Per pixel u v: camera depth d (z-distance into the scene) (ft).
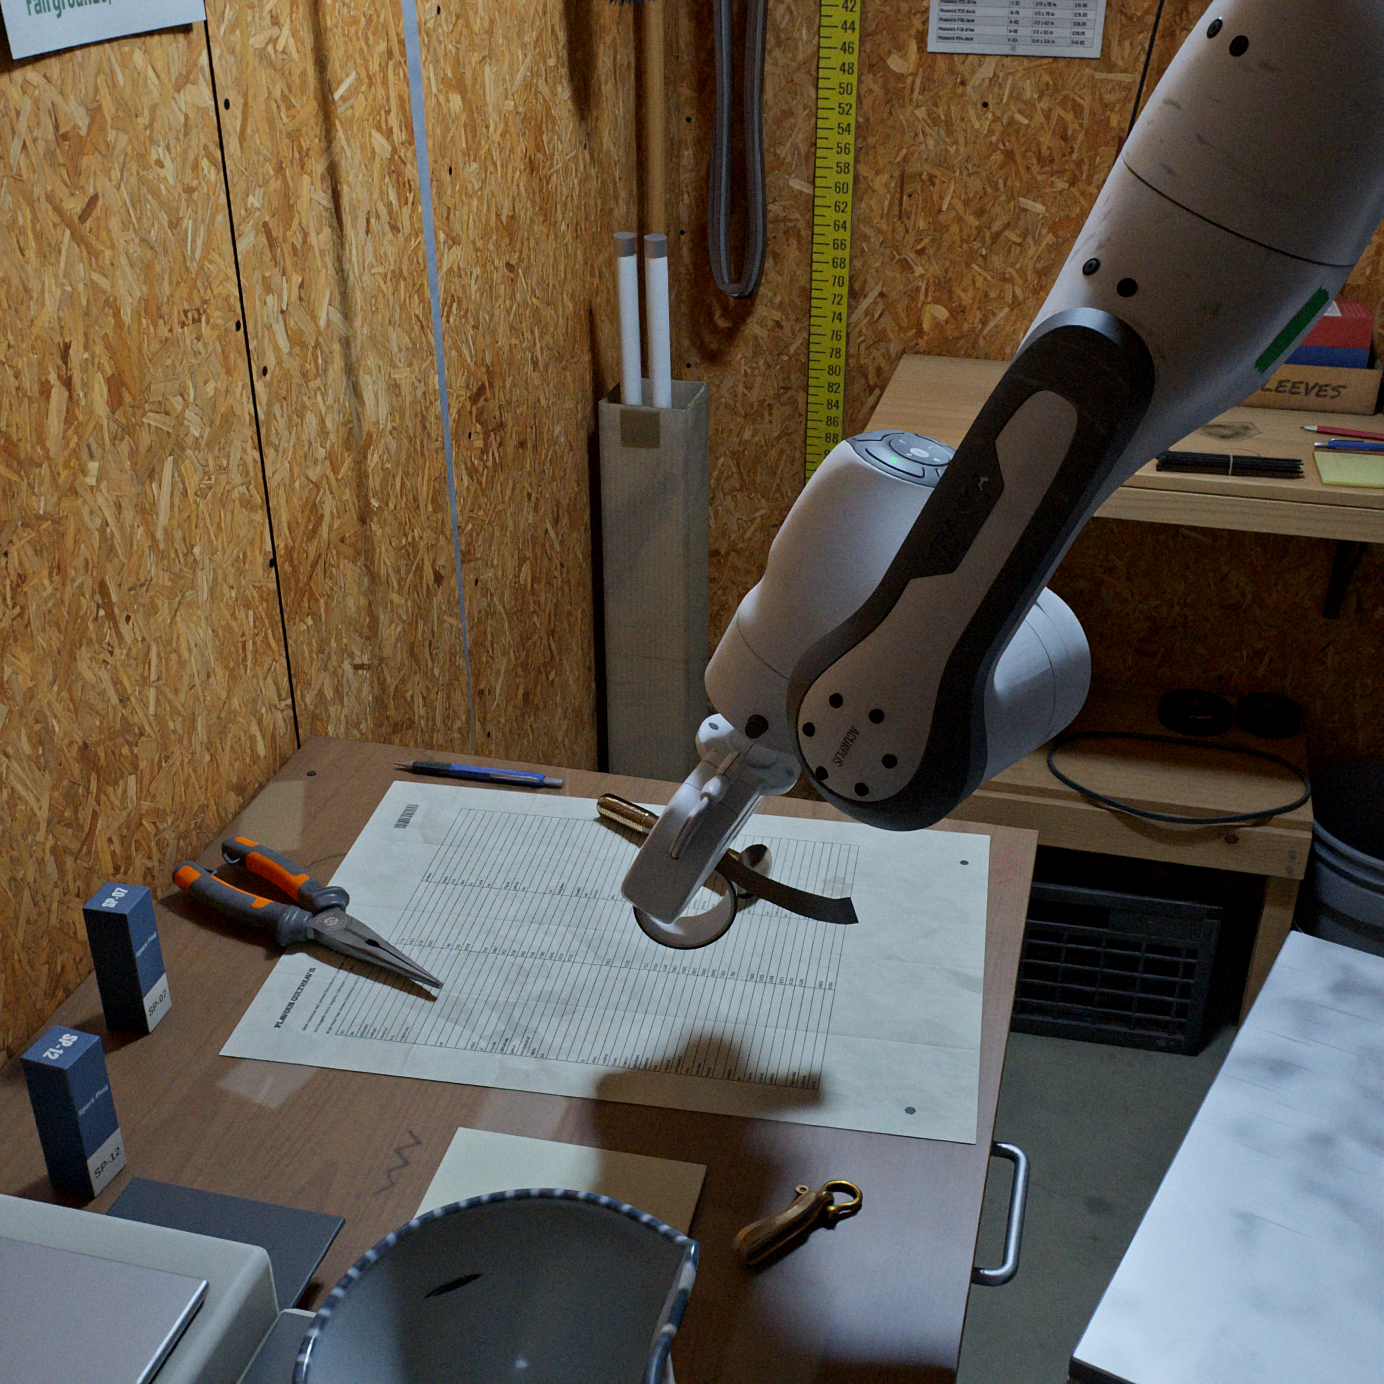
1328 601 7.808
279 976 3.747
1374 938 7.475
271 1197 3.168
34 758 3.475
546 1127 3.334
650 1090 3.425
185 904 3.990
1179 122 2.266
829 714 2.552
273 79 4.077
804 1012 3.642
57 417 3.411
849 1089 3.429
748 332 7.970
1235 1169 3.231
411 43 4.299
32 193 3.249
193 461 3.935
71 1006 3.658
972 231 7.504
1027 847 4.211
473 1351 2.011
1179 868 8.627
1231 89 2.207
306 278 4.361
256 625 4.328
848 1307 2.944
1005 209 7.426
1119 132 7.167
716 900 4.004
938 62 7.212
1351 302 7.161
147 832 3.937
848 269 7.673
